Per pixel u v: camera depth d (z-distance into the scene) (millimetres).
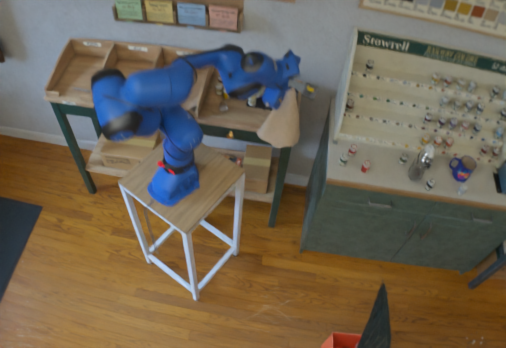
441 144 1851
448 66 1751
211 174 1750
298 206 2639
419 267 2360
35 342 2088
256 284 2326
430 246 2066
